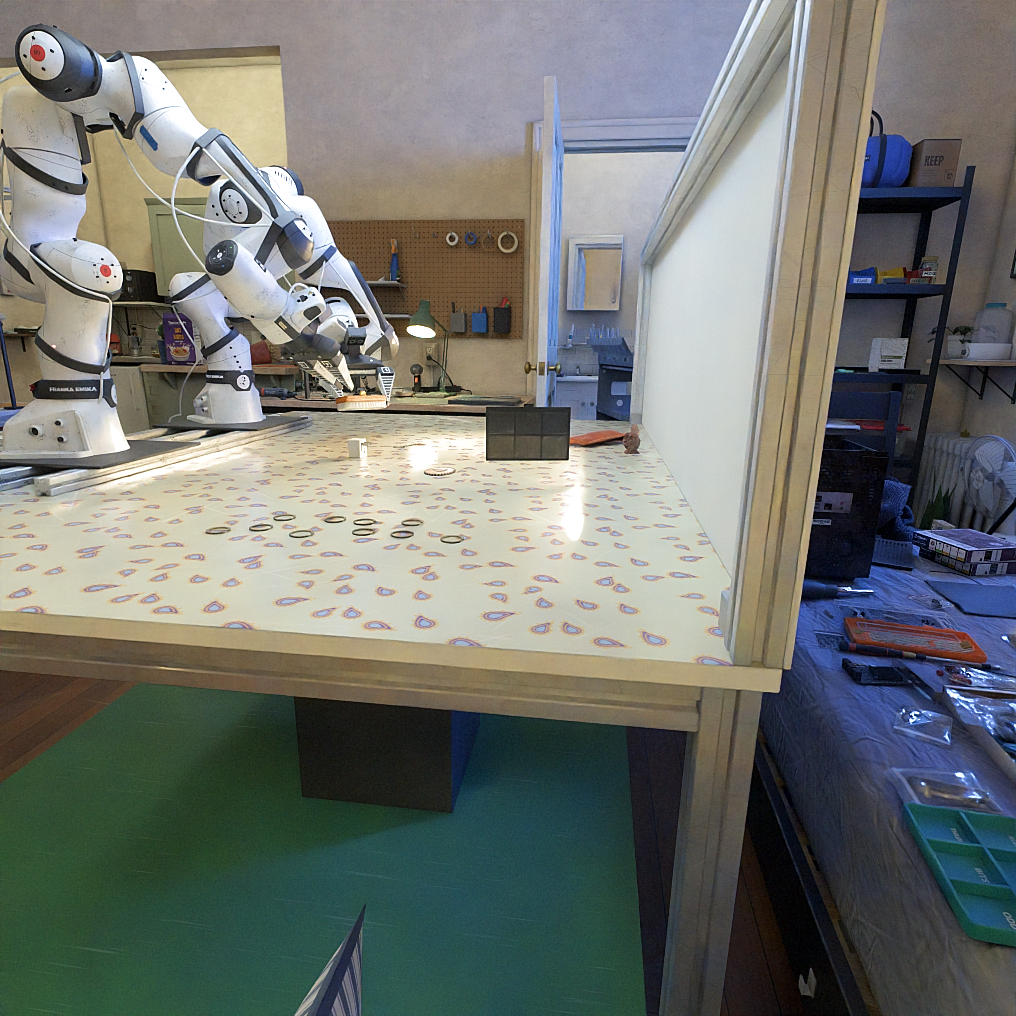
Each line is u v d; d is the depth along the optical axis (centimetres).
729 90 67.8
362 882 98.8
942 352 325.9
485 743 133.8
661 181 492.1
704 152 89.3
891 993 69.0
